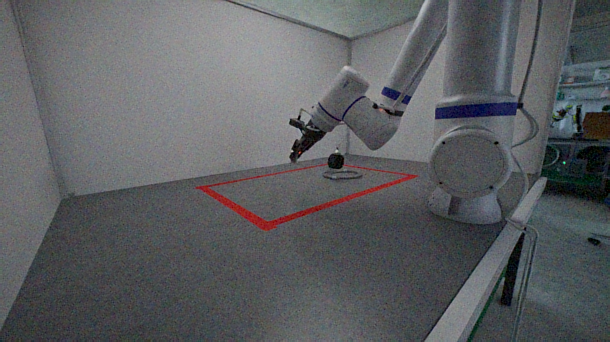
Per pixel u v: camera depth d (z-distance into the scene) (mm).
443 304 380
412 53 693
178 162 1267
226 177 1321
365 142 695
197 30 1231
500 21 464
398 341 318
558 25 1124
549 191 3610
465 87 510
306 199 915
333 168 1449
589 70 4140
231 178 1294
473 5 478
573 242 2118
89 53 981
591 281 1609
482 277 448
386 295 402
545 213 2776
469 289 417
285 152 1729
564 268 1754
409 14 2145
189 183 1201
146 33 1094
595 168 3853
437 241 578
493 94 487
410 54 697
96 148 1040
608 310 1365
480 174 502
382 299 393
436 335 329
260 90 1521
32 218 583
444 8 634
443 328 340
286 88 1650
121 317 366
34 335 337
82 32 958
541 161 1226
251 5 1382
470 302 387
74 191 1015
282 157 1718
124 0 1027
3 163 481
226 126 1410
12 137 562
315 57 1779
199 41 1245
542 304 1418
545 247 2044
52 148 942
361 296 401
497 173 485
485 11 468
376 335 327
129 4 1040
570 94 4347
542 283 1599
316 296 403
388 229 647
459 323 347
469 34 490
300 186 1104
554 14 1128
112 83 1042
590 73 4136
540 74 1193
